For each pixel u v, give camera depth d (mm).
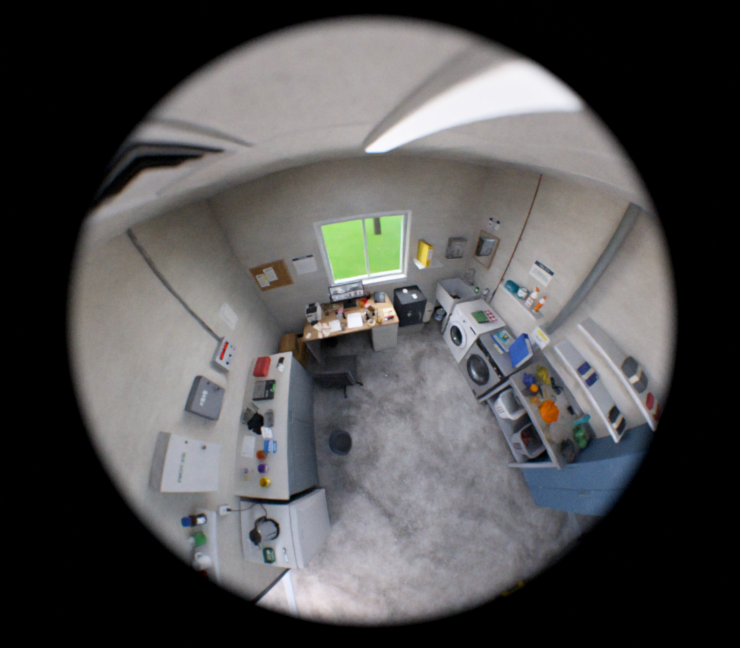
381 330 2372
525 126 241
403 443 1821
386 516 1228
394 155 1349
